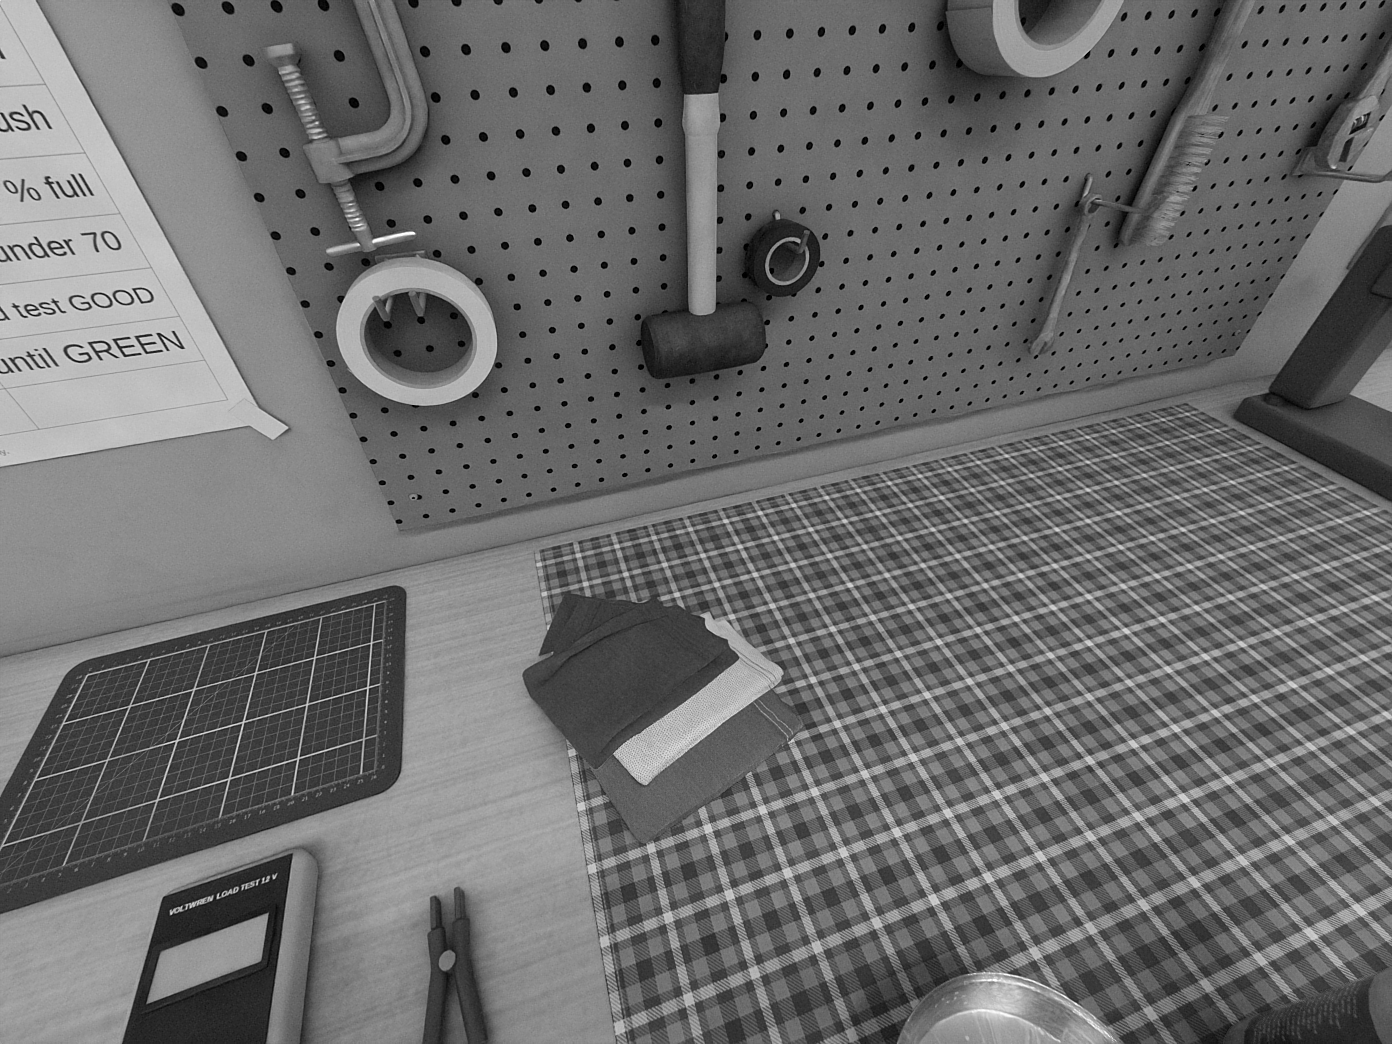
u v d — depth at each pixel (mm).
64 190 387
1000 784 459
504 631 583
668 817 433
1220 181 637
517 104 413
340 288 450
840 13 437
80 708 528
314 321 458
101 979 381
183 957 360
